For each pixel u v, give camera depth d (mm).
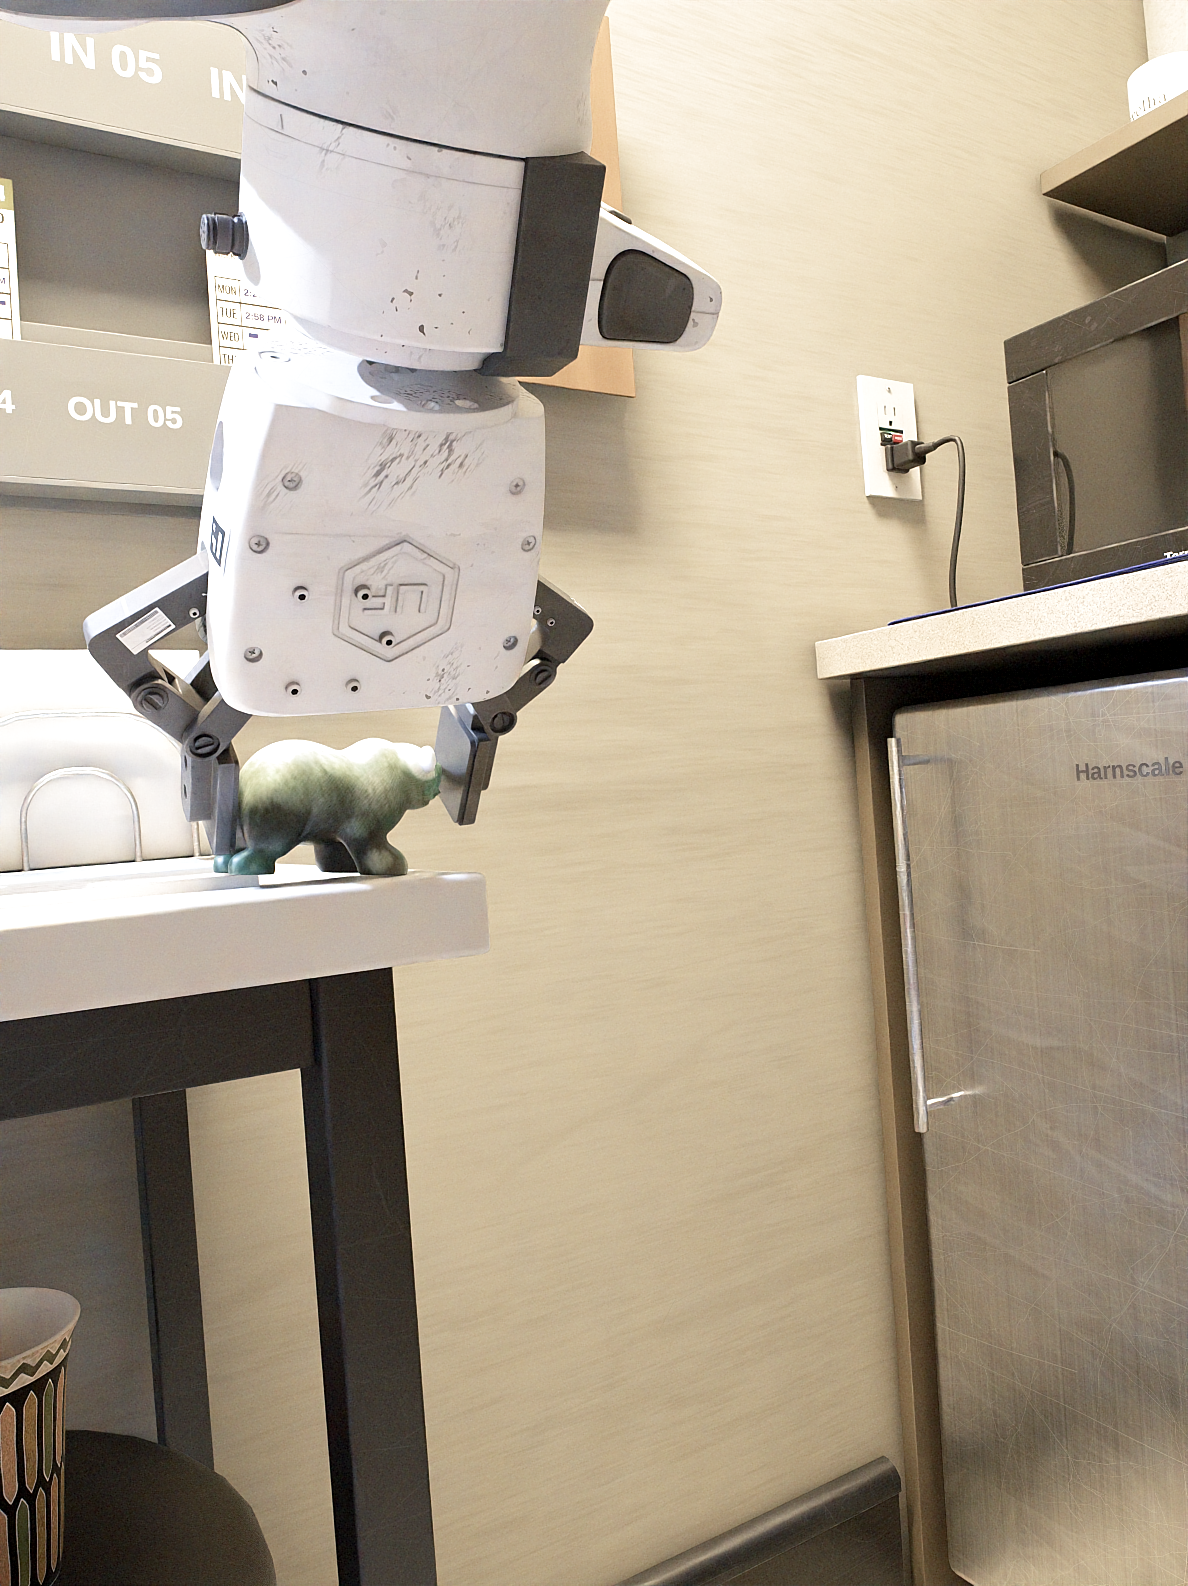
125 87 752
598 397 969
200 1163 778
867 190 1144
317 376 315
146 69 759
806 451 1086
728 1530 985
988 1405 1012
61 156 758
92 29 254
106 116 745
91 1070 363
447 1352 862
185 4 243
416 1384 407
